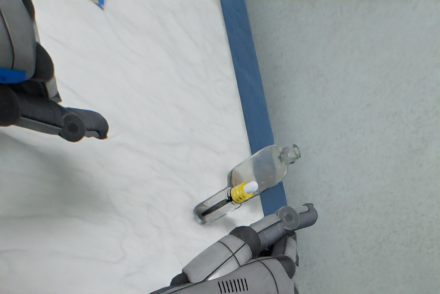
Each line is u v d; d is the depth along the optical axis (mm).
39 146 271
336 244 589
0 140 251
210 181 438
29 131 268
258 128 574
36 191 261
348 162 562
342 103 562
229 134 497
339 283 591
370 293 554
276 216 187
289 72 628
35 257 246
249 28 626
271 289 163
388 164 518
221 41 533
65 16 318
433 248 485
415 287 505
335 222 587
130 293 315
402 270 516
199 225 401
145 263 323
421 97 481
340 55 558
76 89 309
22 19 130
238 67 561
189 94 440
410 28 485
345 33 550
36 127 160
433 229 483
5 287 233
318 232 612
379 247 538
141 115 365
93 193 299
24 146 262
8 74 131
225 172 469
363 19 529
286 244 195
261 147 569
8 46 126
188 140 419
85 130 182
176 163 393
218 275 151
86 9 338
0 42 123
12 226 240
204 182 427
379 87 519
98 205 300
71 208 279
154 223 345
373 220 541
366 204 547
